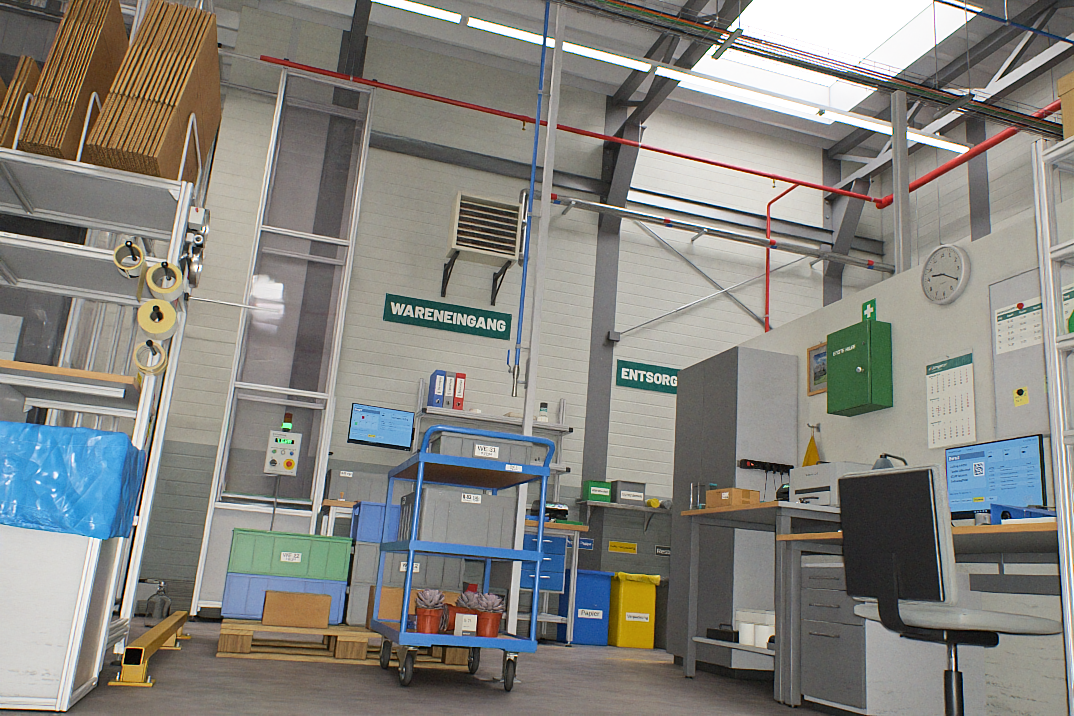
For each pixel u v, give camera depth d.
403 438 6.924
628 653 6.258
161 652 3.933
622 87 8.148
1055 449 2.505
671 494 7.683
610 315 7.877
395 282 7.345
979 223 7.736
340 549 4.595
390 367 7.178
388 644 4.008
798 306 8.512
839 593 3.660
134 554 3.470
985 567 3.867
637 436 7.706
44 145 3.067
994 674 3.737
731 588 5.043
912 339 4.534
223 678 3.260
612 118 8.333
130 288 3.571
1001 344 3.949
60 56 3.130
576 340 7.728
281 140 7.311
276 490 6.154
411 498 3.987
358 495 6.409
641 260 8.098
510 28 6.425
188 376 6.693
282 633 5.515
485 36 7.782
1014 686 3.632
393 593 4.263
